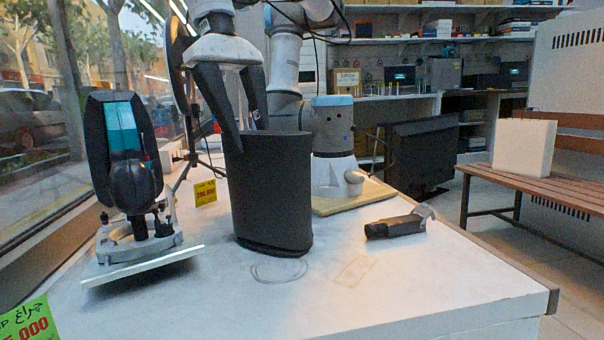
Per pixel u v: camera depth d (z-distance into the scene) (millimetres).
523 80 4208
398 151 2325
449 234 476
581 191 1396
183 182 855
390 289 352
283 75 668
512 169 1731
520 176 1687
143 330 307
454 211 2376
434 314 312
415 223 475
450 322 319
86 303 354
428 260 407
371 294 345
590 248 1700
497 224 2121
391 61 3929
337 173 623
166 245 414
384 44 3881
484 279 361
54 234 432
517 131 1677
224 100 409
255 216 444
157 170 400
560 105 1777
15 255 367
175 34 650
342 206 580
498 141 1779
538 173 1613
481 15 3924
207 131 2173
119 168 330
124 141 369
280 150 395
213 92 399
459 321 321
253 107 461
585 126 1559
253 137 412
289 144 388
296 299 342
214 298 351
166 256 365
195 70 397
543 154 1584
